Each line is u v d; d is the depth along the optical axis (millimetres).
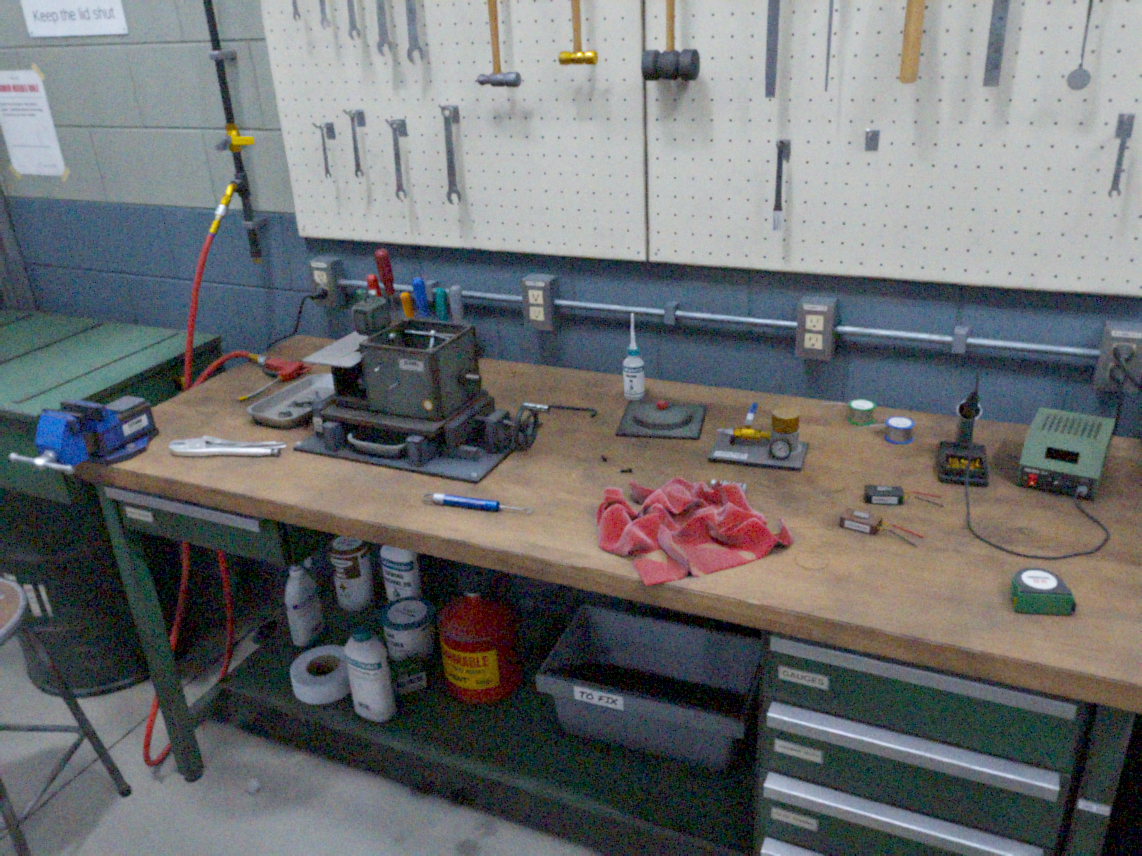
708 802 1978
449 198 2151
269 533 1850
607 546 1540
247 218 2434
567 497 1704
